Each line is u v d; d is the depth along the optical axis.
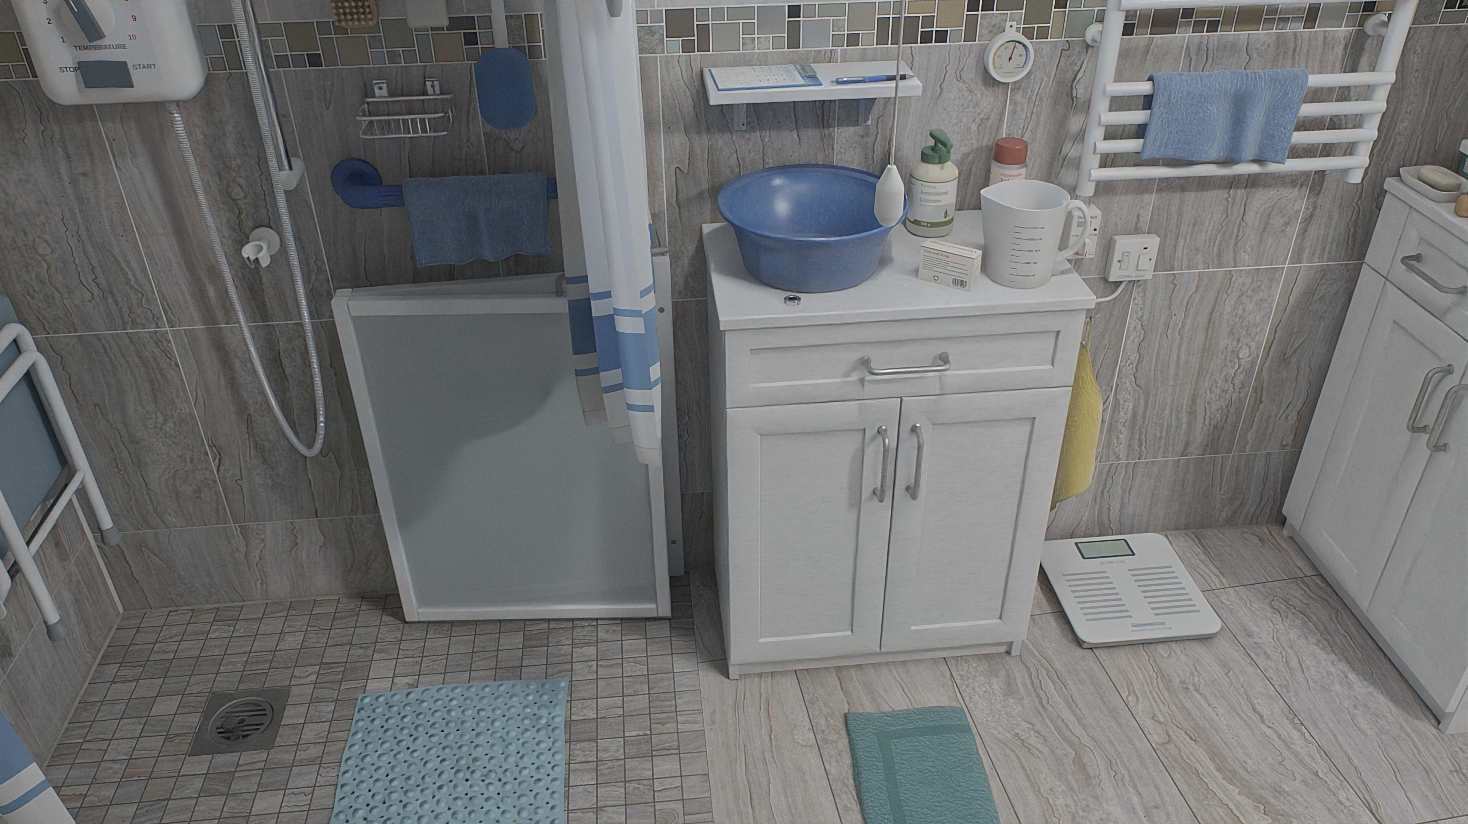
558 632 2.305
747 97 1.760
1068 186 2.052
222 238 1.939
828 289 1.780
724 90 1.753
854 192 1.917
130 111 1.806
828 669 2.213
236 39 1.764
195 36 1.736
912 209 1.943
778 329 1.747
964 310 1.754
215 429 2.146
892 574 2.057
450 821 1.922
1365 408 2.208
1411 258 2.014
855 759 2.021
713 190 1.985
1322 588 2.395
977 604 2.131
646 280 1.571
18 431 1.827
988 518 2.016
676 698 2.154
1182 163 2.051
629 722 2.106
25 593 2.009
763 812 1.937
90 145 1.829
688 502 2.361
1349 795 1.956
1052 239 1.746
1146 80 1.888
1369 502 2.216
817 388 1.815
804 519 1.972
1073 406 1.951
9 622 1.954
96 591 2.264
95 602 2.257
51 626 1.810
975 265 1.764
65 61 1.664
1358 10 1.927
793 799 1.959
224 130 1.839
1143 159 1.924
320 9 1.752
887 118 1.945
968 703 2.137
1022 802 1.949
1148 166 1.956
